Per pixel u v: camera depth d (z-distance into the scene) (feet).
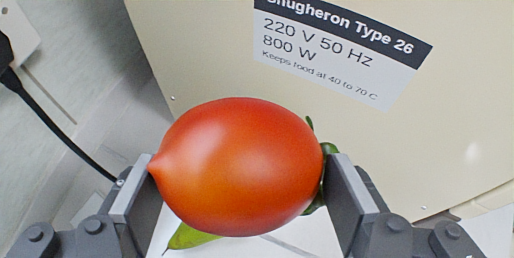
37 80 0.678
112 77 1.018
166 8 0.509
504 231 0.872
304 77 0.508
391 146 0.553
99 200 0.916
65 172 0.905
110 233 0.206
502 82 0.292
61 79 0.773
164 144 0.285
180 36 0.571
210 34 0.524
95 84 0.941
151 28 0.591
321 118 0.594
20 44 0.487
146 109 1.137
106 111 1.025
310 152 0.307
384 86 0.428
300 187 0.291
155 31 0.595
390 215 0.235
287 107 0.619
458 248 0.190
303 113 0.610
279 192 0.275
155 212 0.316
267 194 0.270
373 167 0.660
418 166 0.562
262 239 0.898
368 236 0.234
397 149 0.551
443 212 0.692
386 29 0.339
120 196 0.255
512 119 0.324
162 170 0.265
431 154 0.506
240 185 0.259
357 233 0.258
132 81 1.111
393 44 0.353
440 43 0.310
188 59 0.636
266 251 0.878
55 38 0.682
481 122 0.369
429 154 0.509
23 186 0.739
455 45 0.298
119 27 0.932
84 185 0.964
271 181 0.270
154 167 0.265
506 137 0.357
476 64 0.299
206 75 0.661
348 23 0.363
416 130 0.474
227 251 0.875
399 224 0.218
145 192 0.285
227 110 0.286
